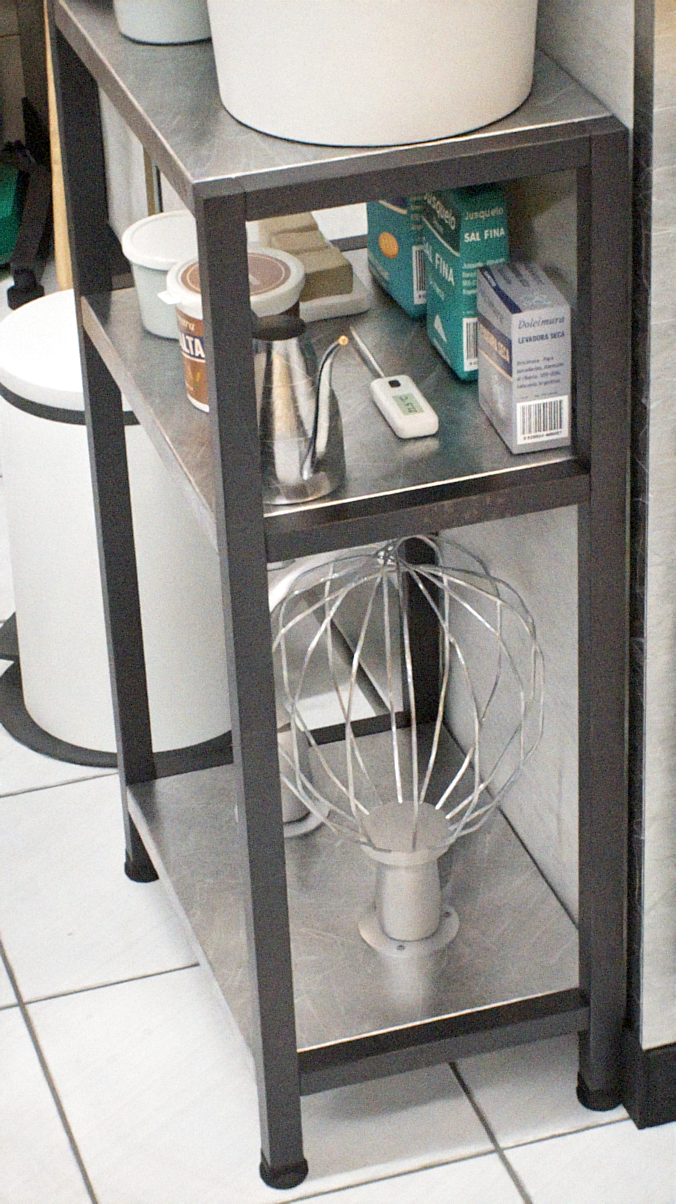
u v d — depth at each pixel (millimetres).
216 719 3133
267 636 2298
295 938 2675
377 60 2134
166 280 2520
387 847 2601
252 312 2318
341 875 2753
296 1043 2498
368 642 3193
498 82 2186
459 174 2160
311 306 2563
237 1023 2577
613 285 2242
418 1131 2621
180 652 3072
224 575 2279
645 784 2435
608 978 2566
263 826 2382
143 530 2993
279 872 2408
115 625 2808
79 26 2420
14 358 2977
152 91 2287
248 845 2387
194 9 2359
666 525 2319
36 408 2952
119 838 3021
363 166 2143
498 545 2704
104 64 2348
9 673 3282
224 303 2152
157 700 3092
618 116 2220
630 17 2160
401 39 2127
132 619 2811
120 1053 2730
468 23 2140
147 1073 2704
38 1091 2690
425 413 2382
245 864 2411
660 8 2108
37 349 2986
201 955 2677
